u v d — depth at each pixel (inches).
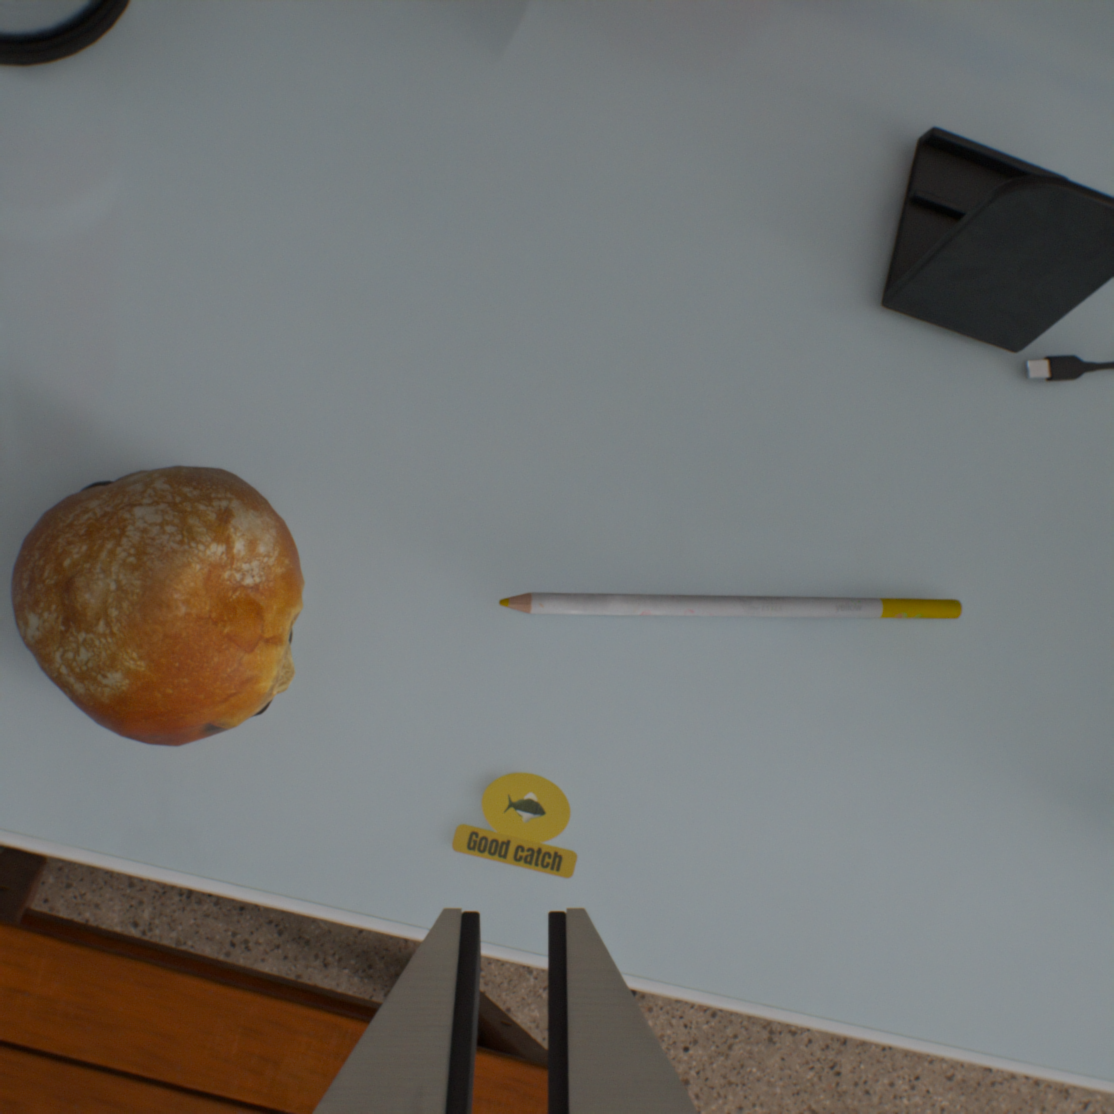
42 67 23.27
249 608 21.25
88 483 22.93
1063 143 27.74
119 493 21.09
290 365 23.85
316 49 24.38
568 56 25.45
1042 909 26.32
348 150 24.37
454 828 23.88
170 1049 33.91
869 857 25.59
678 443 25.36
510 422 24.66
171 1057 33.90
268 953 51.76
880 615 25.45
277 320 23.86
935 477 26.50
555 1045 5.93
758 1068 55.77
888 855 25.68
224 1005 34.28
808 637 25.65
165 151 23.64
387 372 24.23
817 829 25.40
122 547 20.52
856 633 25.87
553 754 24.38
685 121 25.89
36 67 23.25
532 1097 35.85
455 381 24.49
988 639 26.49
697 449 25.43
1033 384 27.15
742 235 25.97
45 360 22.92
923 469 26.45
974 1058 25.78
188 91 23.81
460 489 24.36
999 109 27.46
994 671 26.47
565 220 25.19
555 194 25.19
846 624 25.84
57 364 22.96
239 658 21.09
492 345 24.70
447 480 24.32
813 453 25.95
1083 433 27.32
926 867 25.83
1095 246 23.78
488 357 24.66
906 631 26.11
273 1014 34.53
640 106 25.70
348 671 23.67
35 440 22.79
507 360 24.74
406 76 24.72
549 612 24.06
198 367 23.49
